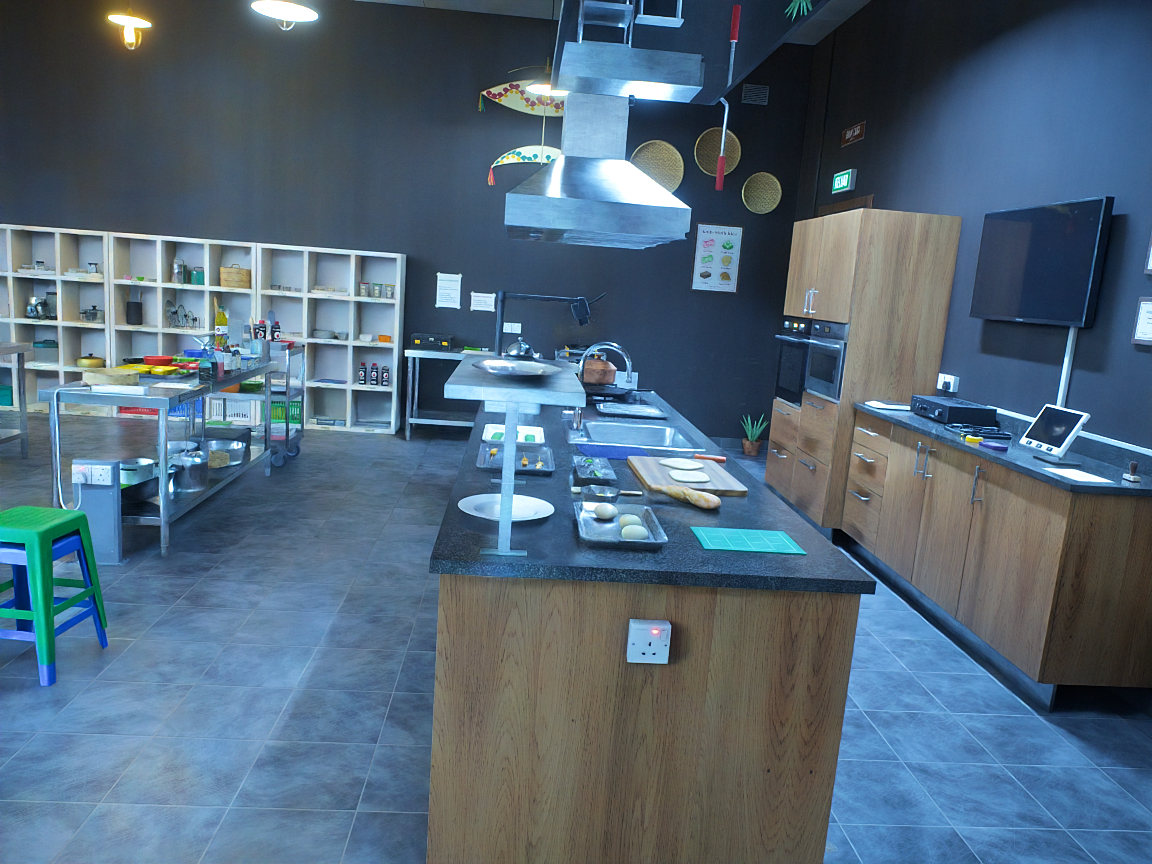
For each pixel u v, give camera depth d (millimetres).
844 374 5027
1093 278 3634
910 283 4953
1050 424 3510
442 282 7850
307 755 2596
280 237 7688
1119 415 3533
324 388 7947
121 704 2805
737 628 1840
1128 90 3594
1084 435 3719
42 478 5426
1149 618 3188
